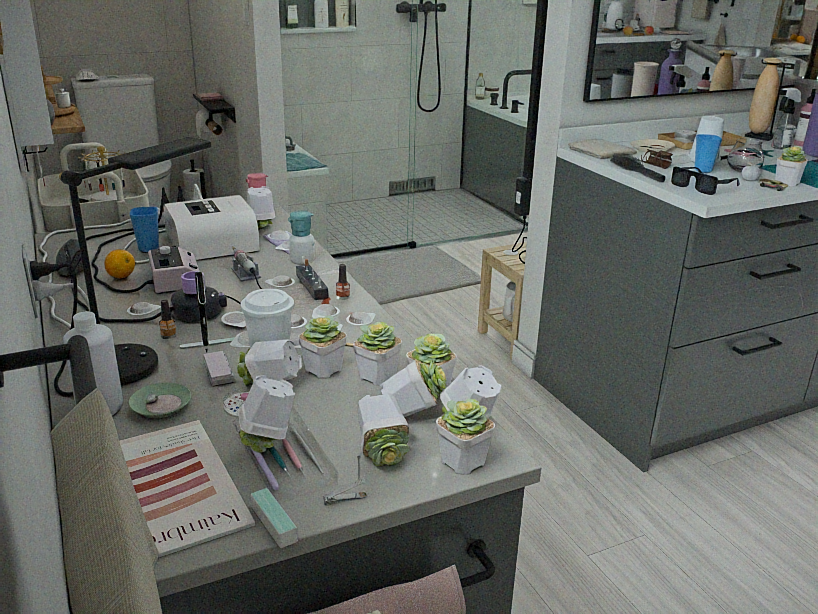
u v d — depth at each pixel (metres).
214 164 4.005
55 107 2.603
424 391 1.217
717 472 2.356
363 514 1.049
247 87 3.119
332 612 1.025
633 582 1.945
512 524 1.192
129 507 0.452
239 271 1.741
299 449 1.179
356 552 1.072
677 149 2.472
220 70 3.513
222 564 0.967
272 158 3.118
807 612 1.863
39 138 1.860
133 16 3.851
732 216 2.031
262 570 1.012
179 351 1.445
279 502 1.068
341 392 1.328
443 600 1.076
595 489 2.274
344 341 1.366
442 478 1.122
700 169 2.221
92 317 1.187
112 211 2.121
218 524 1.016
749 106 2.757
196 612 0.993
